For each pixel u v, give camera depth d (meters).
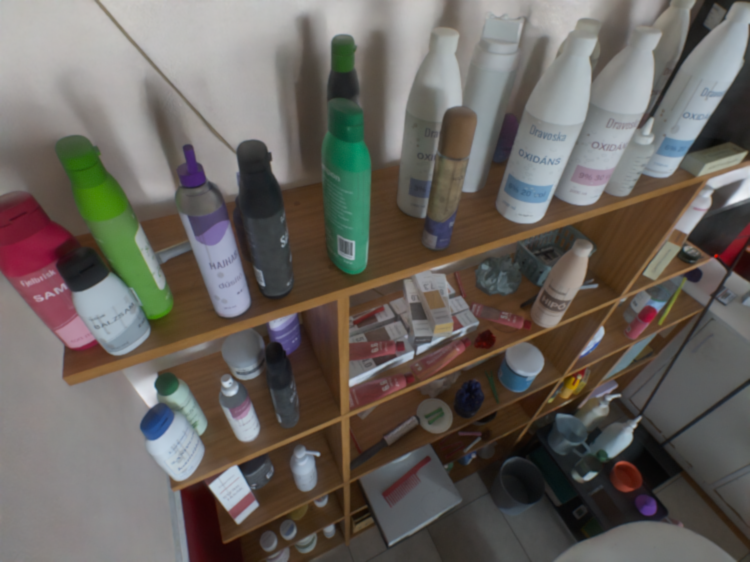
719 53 0.641
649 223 0.955
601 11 0.770
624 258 1.039
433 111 0.538
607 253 1.081
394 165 0.799
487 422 1.528
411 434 1.211
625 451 2.006
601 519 1.524
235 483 0.893
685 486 1.909
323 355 0.810
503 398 1.307
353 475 1.123
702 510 1.841
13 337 0.491
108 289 0.410
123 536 0.622
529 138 0.577
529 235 0.669
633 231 0.997
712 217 1.431
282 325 0.826
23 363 0.495
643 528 0.938
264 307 0.522
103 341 0.437
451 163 0.508
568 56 0.514
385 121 0.723
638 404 2.054
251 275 0.560
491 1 0.660
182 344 0.487
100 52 0.486
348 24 0.588
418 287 0.950
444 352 0.911
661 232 0.935
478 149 0.662
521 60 0.764
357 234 0.513
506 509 1.745
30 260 0.374
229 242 0.436
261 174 0.412
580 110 0.538
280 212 0.448
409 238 0.630
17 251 0.366
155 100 0.544
